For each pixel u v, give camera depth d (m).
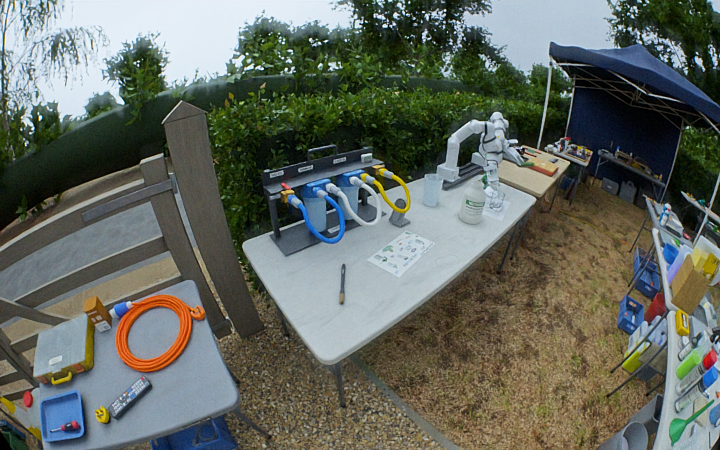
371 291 0.921
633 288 1.630
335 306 0.856
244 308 1.376
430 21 12.577
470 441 0.906
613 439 0.512
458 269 1.020
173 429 0.405
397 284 0.952
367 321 0.803
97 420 0.304
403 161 1.898
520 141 3.623
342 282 0.939
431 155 2.247
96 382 0.412
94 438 0.245
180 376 0.551
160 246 0.962
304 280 0.960
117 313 0.643
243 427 0.957
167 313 0.746
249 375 1.247
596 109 3.955
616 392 0.852
